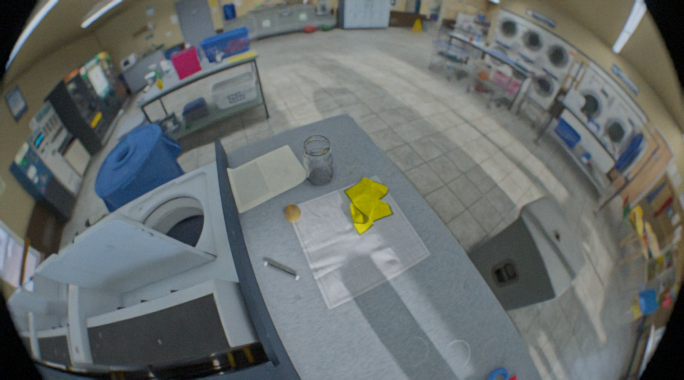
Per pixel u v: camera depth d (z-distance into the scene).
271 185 0.708
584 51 1.674
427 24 6.851
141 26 2.752
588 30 1.259
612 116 1.618
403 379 0.354
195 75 1.590
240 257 0.469
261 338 0.354
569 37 1.859
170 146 1.163
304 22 5.444
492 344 0.378
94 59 1.667
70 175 1.458
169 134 1.945
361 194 0.643
